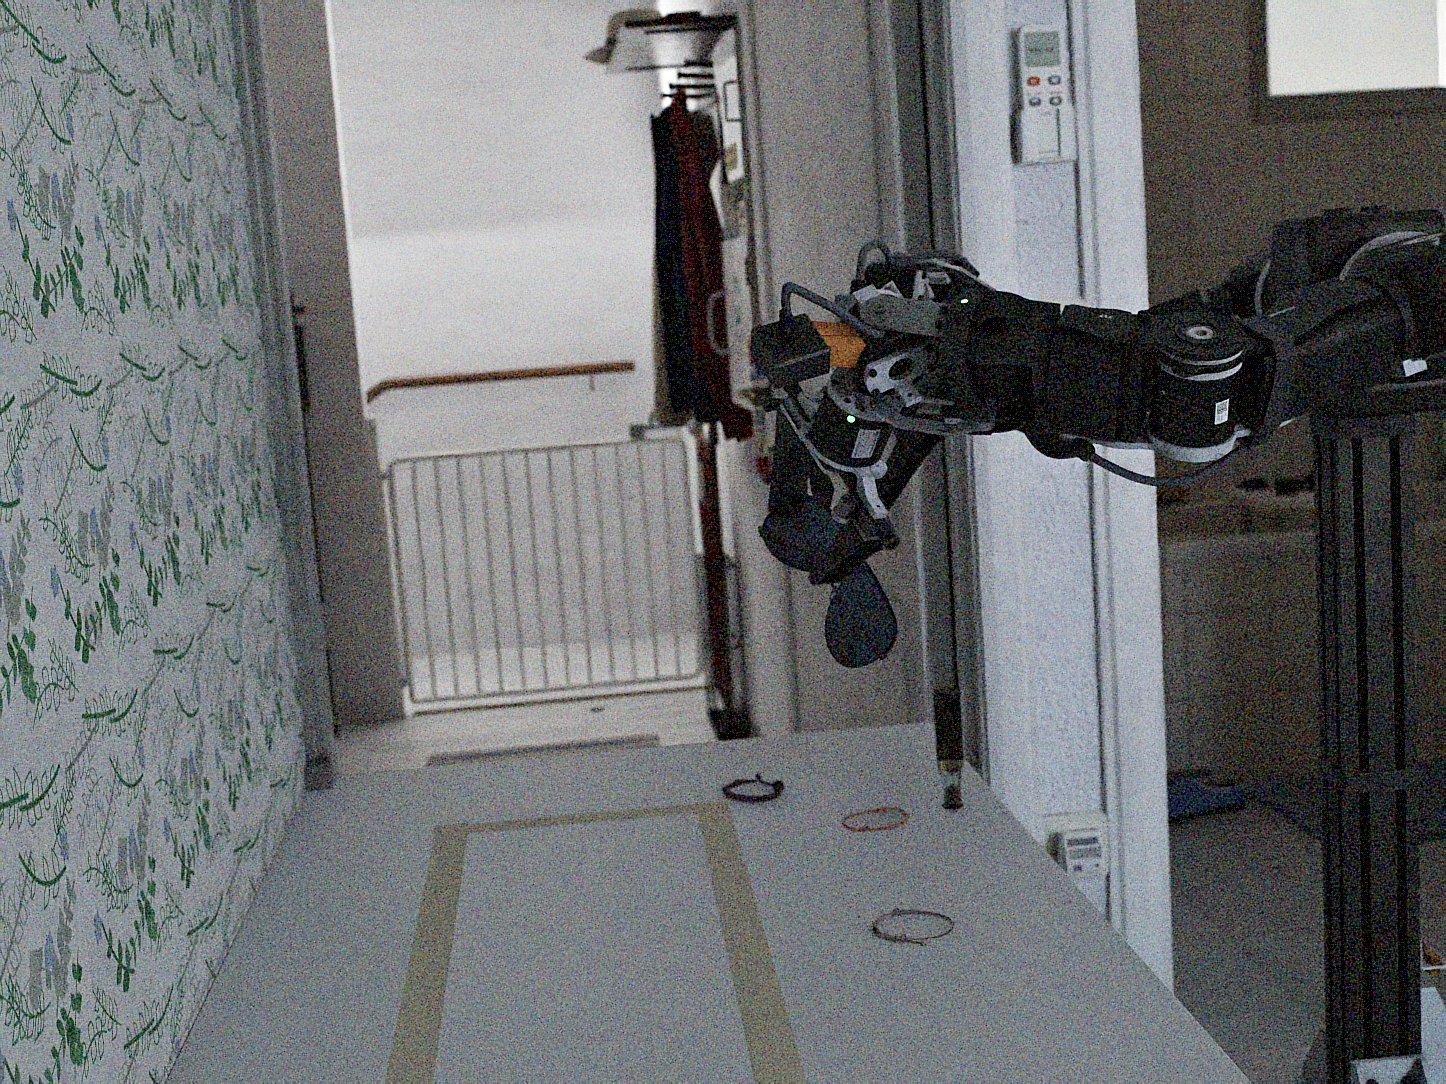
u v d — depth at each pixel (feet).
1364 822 5.045
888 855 5.542
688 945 4.909
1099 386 4.120
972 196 7.264
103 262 4.324
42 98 3.890
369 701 18.487
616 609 21.945
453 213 21.150
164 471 4.811
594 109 21.159
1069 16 7.255
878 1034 4.248
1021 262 7.369
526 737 17.392
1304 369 4.126
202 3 5.921
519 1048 4.312
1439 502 16.426
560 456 21.640
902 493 7.966
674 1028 4.366
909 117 7.592
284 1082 4.209
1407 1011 5.100
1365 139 16.162
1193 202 16.078
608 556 21.852
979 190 7.261
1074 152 7.234
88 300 4.154
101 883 3.857
